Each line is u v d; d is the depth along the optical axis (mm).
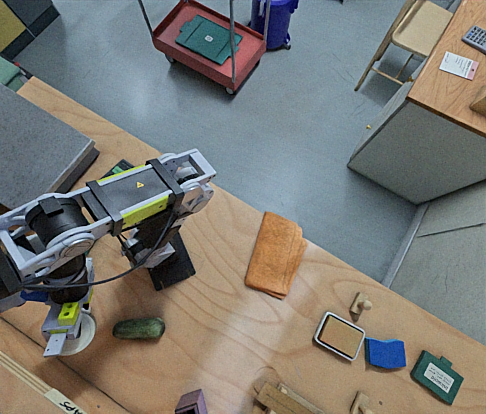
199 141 1865
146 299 750
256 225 807
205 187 495
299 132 1893
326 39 2099
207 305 749
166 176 409
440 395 687
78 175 815
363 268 1665
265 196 1773
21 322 732
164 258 690
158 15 2135
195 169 466
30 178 737
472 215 1252
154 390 695
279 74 2012
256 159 1837
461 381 696
